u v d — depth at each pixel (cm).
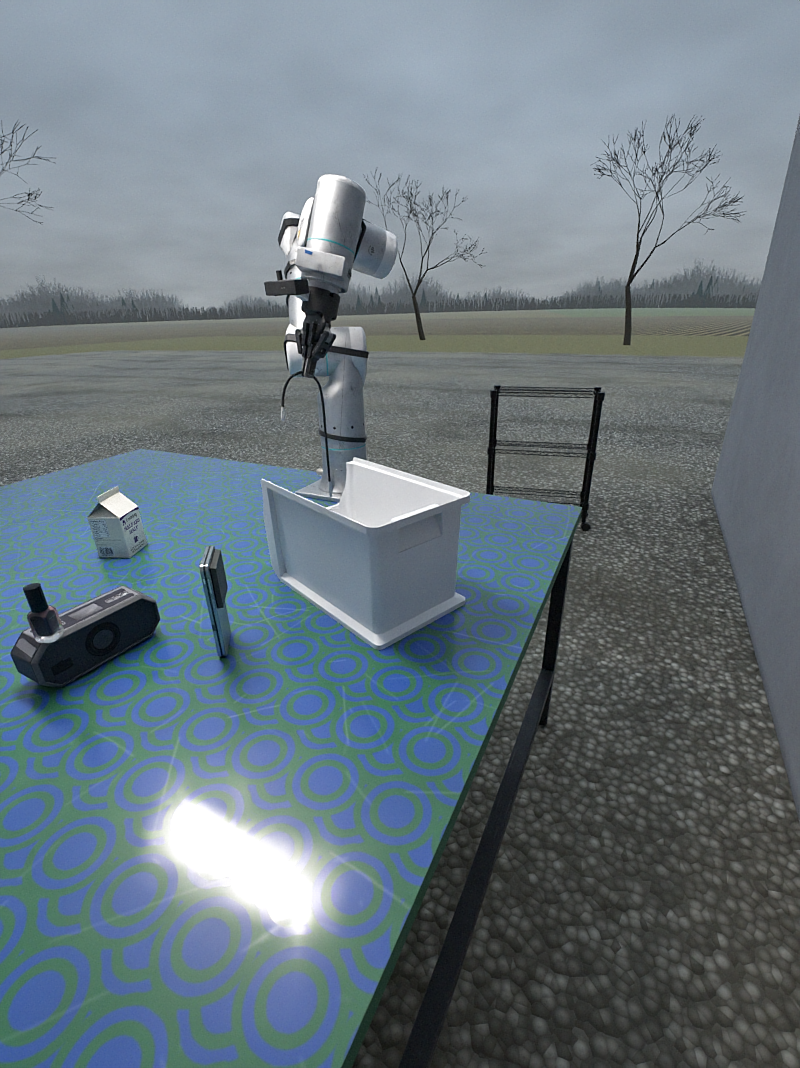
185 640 76.3
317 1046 32.8
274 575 95.3
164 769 54.1
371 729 59.0
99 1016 34.3
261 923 39.9
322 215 93.1
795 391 187.4
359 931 39.3
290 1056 32.3
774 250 266.3
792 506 168.7
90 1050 32.6
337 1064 31.9
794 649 144.3
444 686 65.7
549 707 151.5
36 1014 34.3
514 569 95.6
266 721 60.5
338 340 121.2
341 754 55.7
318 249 94.4
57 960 37.5
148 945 38.5
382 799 50.3
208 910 40.8
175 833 47.2
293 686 66.3
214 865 44.3
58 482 155.0
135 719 61.1
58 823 48.2
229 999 35.2
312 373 103.3
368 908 40.8
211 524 119.9
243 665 70.5
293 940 38.7
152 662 71.4
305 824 47.9
